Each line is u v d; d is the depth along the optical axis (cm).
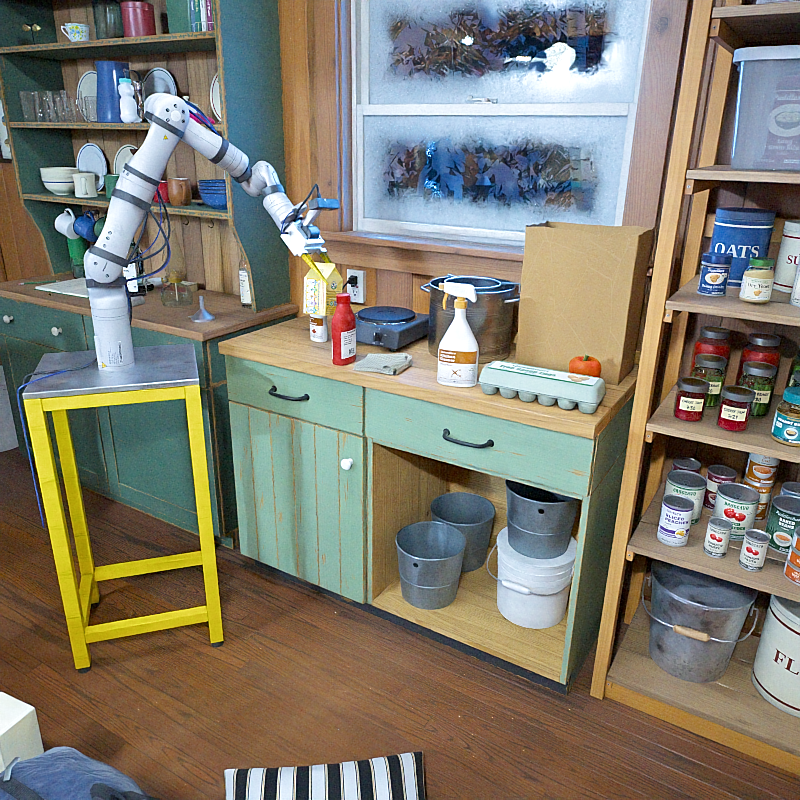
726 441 157.3
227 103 219.8
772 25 141.9
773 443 155.8
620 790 169.5
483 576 233.8
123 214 174.9
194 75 256.6
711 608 178.5
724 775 174.0
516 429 172.0
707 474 194.5
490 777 172.4
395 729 185.8
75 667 205.1
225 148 186.5
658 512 193.4
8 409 337.3
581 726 187.8
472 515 248.1
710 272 158.7
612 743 182.7
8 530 274.3
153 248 297.0
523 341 194.4
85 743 179.8
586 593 189.6
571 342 187.2
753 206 176.5
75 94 293.4
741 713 181.4
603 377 185.6
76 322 262.5
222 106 219.4
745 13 131.5
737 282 168.7
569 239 178.9
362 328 212.1
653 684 190.5
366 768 161.1
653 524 187.4
